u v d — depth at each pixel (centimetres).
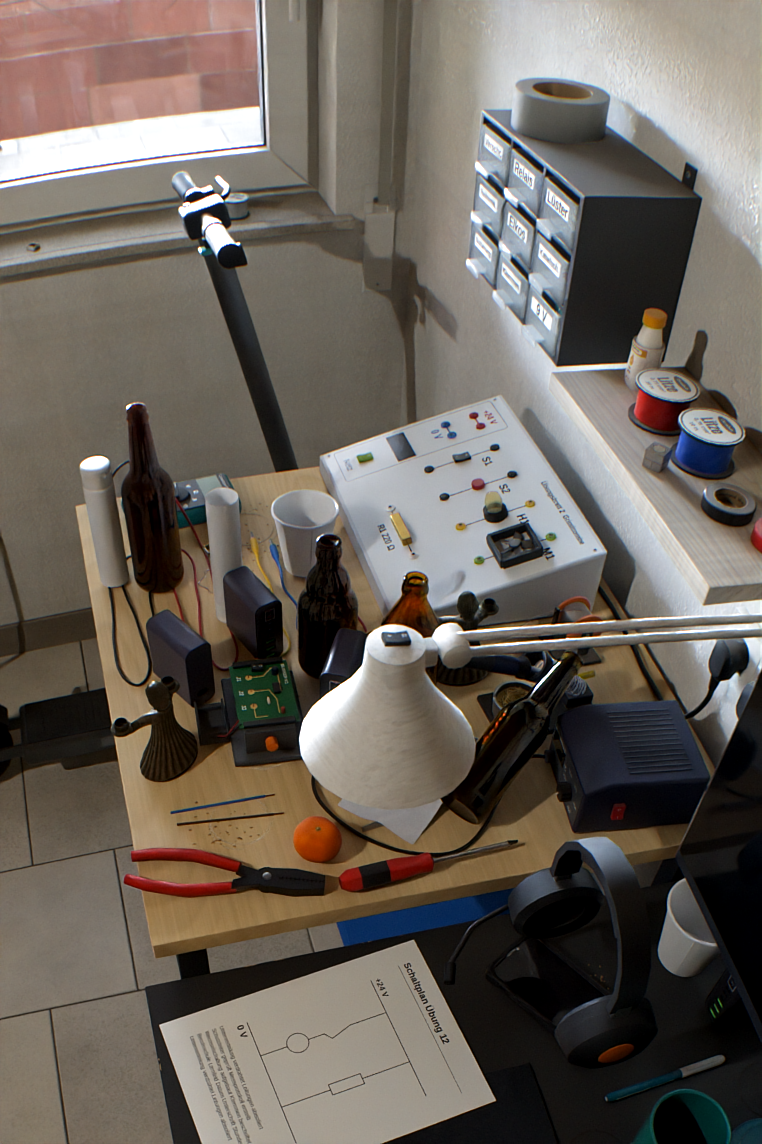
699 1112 99.3
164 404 197.3
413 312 185.0
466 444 139.9
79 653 244.5
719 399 100.5
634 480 93.2
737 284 90.7
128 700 127.7
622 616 133.6
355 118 152.5
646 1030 94.6
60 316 175.7
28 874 213.8
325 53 147.0
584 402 100.1
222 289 148.7
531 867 114.3
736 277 90.4
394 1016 112.5
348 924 174.9
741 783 88.0
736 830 90.7
